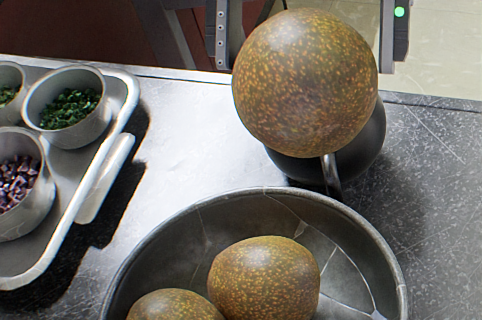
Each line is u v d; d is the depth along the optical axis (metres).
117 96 0.699
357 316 0.548
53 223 0.615
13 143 0.623
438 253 0.605
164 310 0.465
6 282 0.557
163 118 0.687
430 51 1.913
